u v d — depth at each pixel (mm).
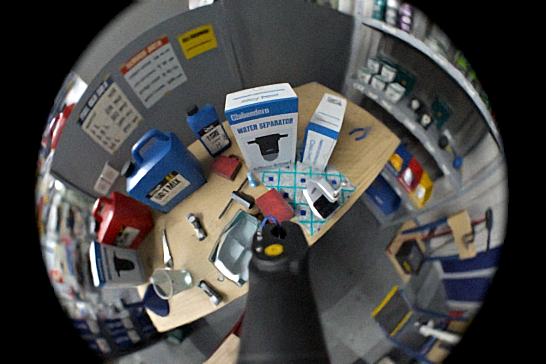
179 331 754
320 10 230
